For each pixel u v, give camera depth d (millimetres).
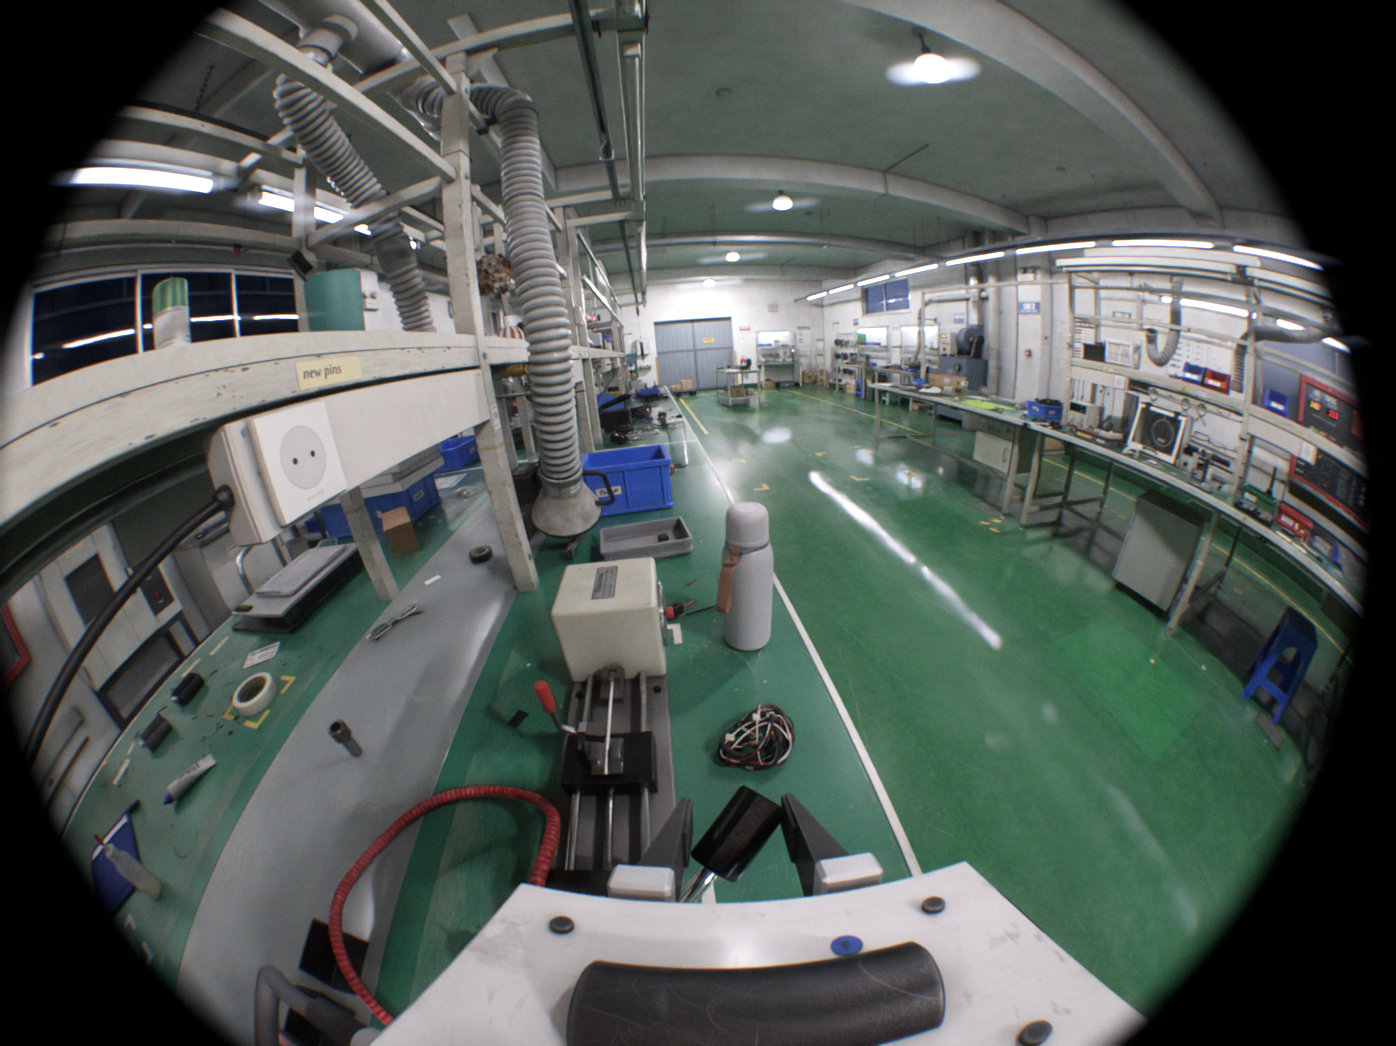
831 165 3032
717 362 11896
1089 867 441
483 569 887
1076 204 2191
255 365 174
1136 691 880
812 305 10999
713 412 7737
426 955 177
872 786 343
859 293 8745
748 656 566
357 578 881
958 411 5477
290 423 208
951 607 1706
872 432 5292
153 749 238
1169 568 1084
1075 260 1324
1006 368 4765
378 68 292
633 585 503
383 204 453
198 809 204
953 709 1175
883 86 1523
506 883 269
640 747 377
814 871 91
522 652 609
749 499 3278
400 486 1108
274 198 461
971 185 2809
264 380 185
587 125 2242
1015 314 4242
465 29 761
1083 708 951
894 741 1121
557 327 620
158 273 821
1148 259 805
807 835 111
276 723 411
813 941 54
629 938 61
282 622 666
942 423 5779
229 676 486
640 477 1086
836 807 330
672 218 4990
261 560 1866
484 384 614
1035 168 1906
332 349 258
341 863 243
